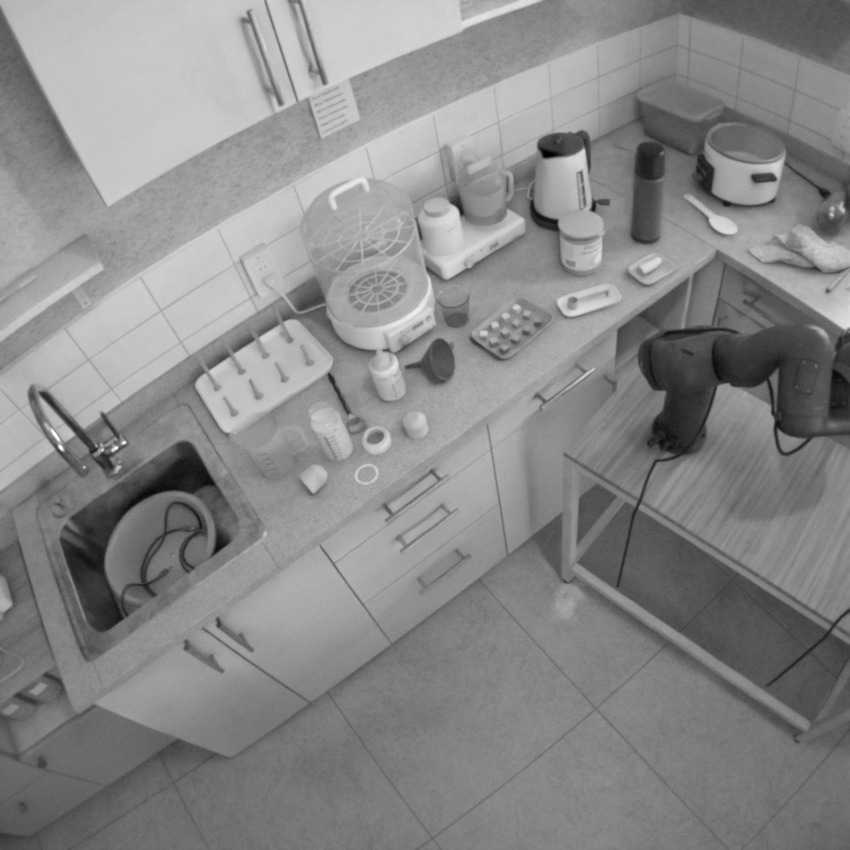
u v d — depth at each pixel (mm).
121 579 1350
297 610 1424
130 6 721
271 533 1241
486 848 1564
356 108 1346
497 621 1957
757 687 1564
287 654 1525
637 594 1925
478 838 1584
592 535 1926
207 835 1676
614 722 1712
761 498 1256
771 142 1534
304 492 1284
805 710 1606
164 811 1732
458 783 1686
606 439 1408
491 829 1593
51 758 1472
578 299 1437
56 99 743
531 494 1797
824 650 1694
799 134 1647
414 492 1413
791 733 1579
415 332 1442
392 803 1678
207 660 1251
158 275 1316
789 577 1147
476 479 1547
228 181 1283
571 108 1732
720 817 1491
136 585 1338
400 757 1755
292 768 1776
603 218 1635
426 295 1441
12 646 1284
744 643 1766
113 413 1438
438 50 1368
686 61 1822
